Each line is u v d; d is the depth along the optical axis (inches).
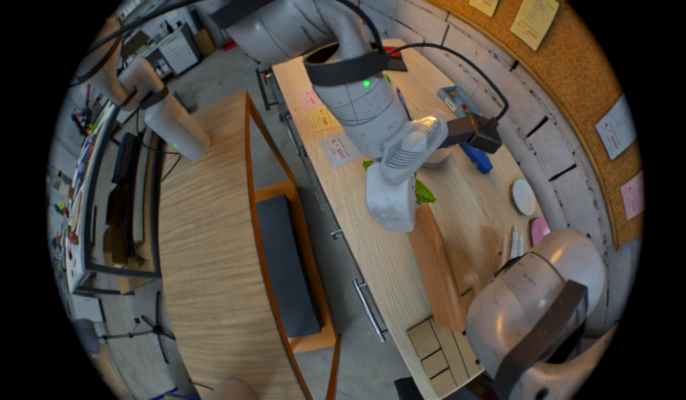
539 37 5.45
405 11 17.58
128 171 46.25
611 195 4.33
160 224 14.82
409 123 7.39
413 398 15.08
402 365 36.71
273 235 38.12
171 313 11.96
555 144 9.87
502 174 14.65
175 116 11.75
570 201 9.67
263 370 10.95
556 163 10.42
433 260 9.79
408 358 10.36
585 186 7.54
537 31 5.21
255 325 12.26
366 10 24.12
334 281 44.37
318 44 23.88
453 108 16.40
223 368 10.66
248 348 11.56
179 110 12.05
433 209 13.74
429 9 14.26
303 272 36.57
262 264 14.36
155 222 49.15
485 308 3.10
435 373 9.51
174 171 16.78
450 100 16.21
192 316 12.10
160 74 68.02
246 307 12.71
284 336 12.87
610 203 4.53
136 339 32.84
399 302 11.77
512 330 2.20
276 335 12.06
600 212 6.02
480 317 3.04
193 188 15.99
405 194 7.82
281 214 39.47
